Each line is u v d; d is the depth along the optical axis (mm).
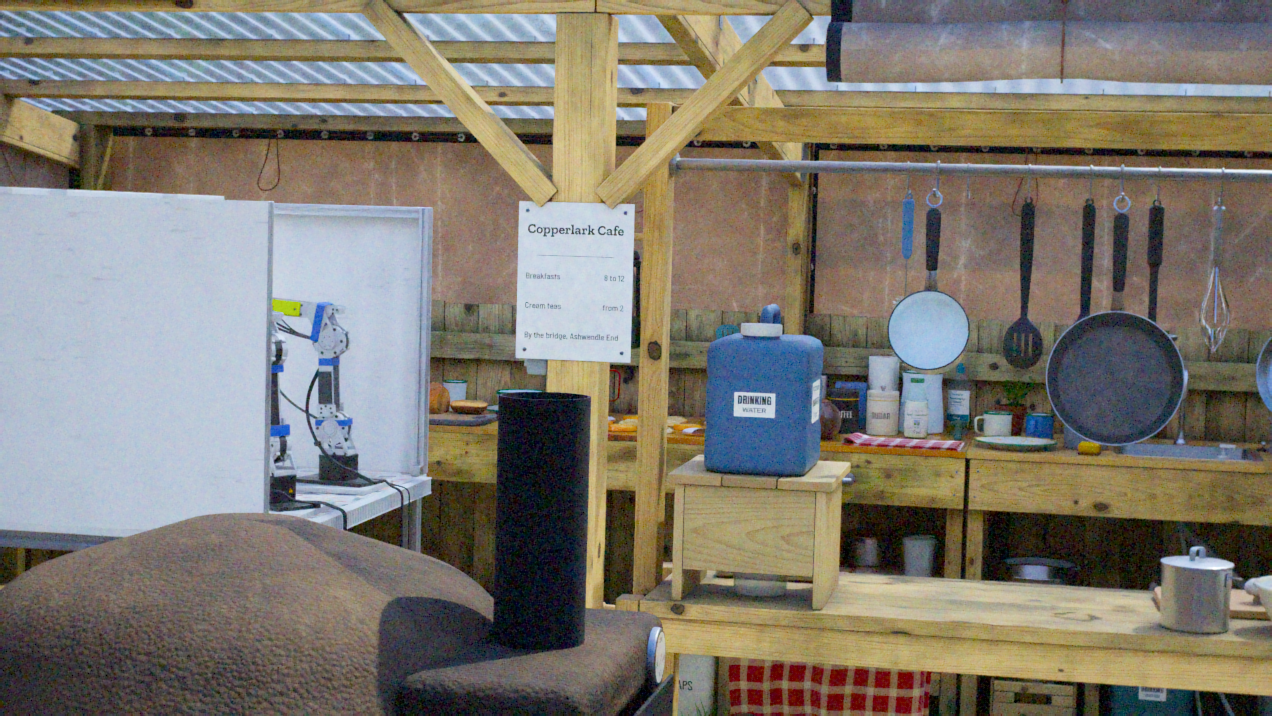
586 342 3651
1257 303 6325
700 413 6675
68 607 1887
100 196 5076
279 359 4949
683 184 6676
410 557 2079
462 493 6860
